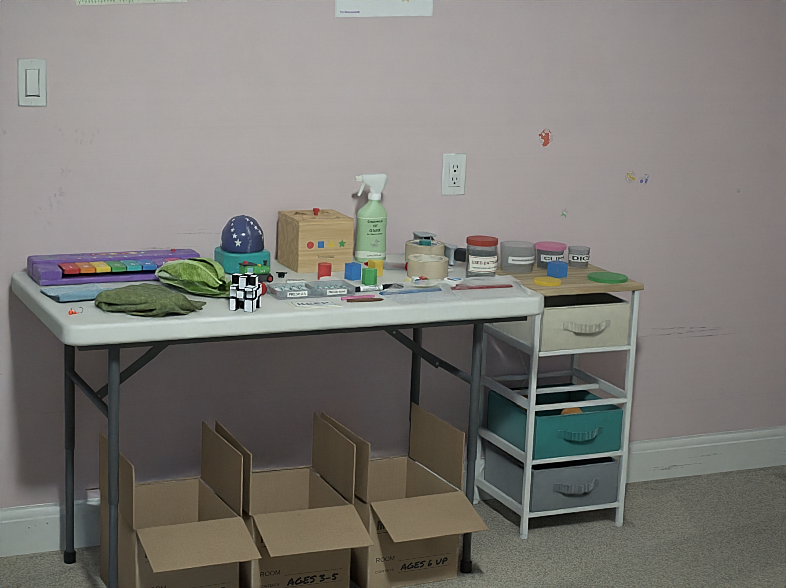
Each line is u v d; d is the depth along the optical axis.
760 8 4.811
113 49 4.052
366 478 4.007
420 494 4.322
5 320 4.085
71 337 3.542
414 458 4.352
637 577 4.231
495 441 4.584
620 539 4.493
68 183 4.077
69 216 4.095
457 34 4.427
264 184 4.290
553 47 4.556
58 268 3.911
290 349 4.421
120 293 3.673
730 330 5.015
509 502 4.527
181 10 4.102
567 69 4.589
